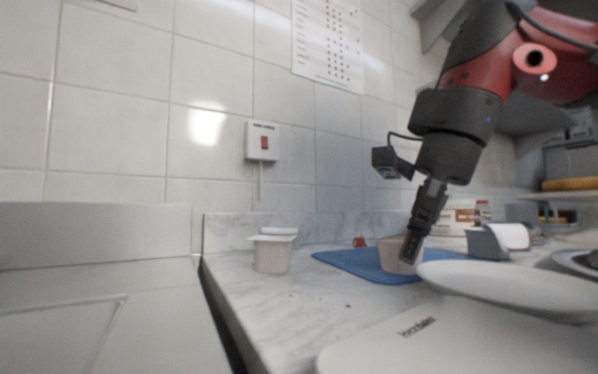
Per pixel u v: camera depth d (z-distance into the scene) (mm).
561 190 559
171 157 476
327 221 635
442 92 298
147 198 449
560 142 1648
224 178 527
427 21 950
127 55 449
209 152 515
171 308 216
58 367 218
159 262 401
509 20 252
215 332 175
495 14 260
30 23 380
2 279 290
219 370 133
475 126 271
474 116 270
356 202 721
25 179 364
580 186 524
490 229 383
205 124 515
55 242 360
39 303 220
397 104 864
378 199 772
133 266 371
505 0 258
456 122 279
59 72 395
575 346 116
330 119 694
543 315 161
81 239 377
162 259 425
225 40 552
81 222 379
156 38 477
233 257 448
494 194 1247
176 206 453
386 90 838
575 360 105
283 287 277
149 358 142
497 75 261
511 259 391
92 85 418
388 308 214
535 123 1219
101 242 390
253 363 161
